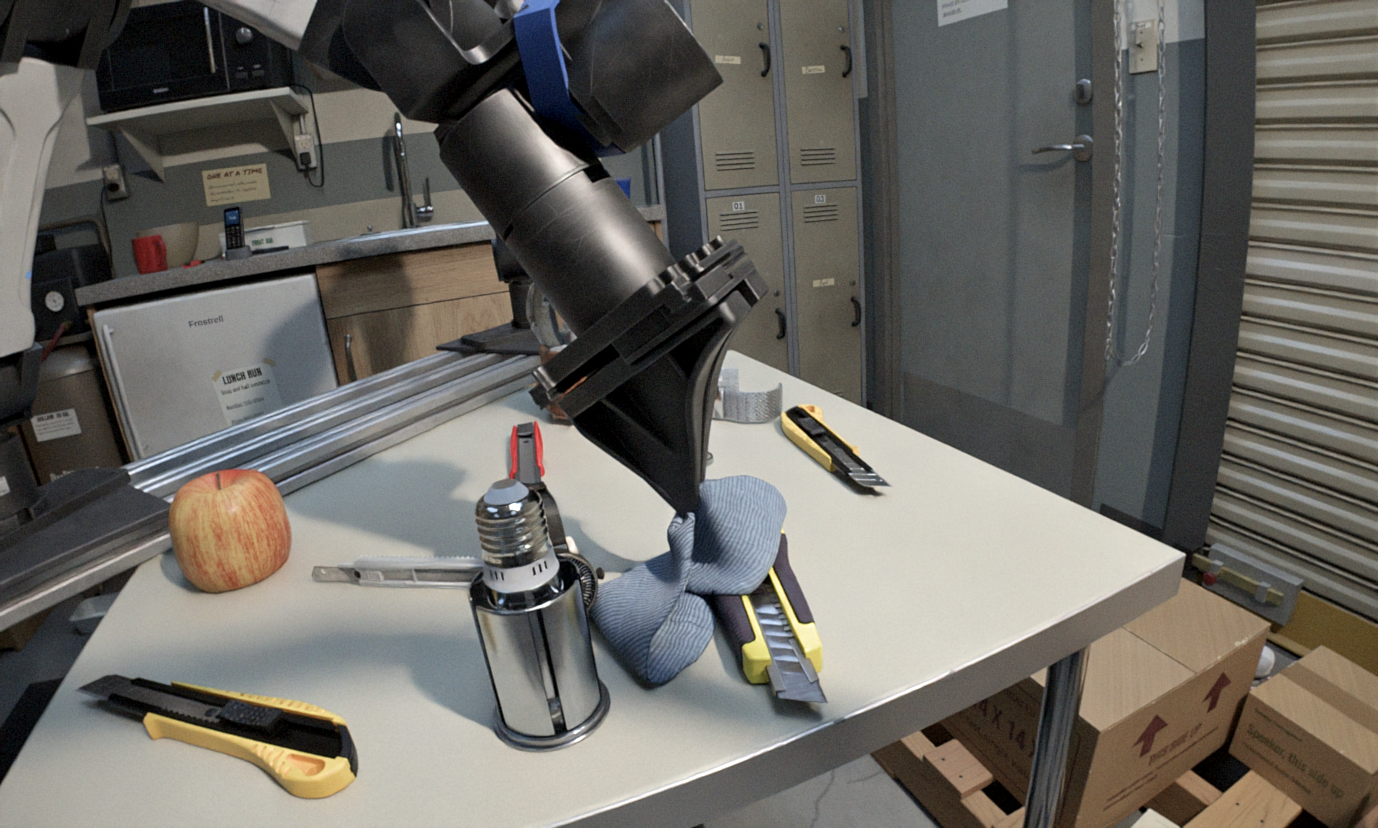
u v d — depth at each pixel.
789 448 0.548
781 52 2.086
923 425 2.394
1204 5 1.155
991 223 1.917
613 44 0.257
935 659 0.294
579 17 0.264
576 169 0.281
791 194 2.224
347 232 2.096
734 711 0.276
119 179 1.754
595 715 0.272
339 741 0.257
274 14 0.256
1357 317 0.996
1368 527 1.020
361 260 1.647
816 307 2.367
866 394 2.612
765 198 2.192
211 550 0.369
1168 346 1.423
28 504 0.393
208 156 1.880
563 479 0.525
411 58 0.253
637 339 0.280
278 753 0.245
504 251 0.839
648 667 0.290
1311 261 1.061
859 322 2.404
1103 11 1.366
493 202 0.282
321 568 0.391
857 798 1.030
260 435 0.593
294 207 2.020
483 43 0.262
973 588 0.342
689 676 0.299
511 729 0.265
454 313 1.769
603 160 2.362
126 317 1.424
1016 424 1.976
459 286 1.757
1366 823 0.680
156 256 1.564
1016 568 0.355
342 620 0.356
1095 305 1.578
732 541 0.336
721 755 0.253
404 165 2.046
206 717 0.266
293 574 0.406
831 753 0.270
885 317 2.392
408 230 2.067
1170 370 1.429
